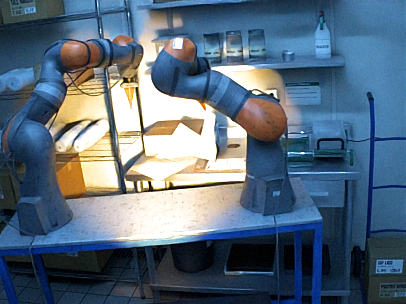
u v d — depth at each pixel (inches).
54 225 75.27
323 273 101.60
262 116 68.76
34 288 119.71
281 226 71.17
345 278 94.98
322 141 88.94
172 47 67.57
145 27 107.74
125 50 87.00
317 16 99.25
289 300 93.86
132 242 71.12
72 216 78.52
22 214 72.30
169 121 111.95
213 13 103.66
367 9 96.73
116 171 122.32
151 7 97.20
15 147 70.63
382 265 97.61
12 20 98.92
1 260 71.52
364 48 99.71
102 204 82.81
